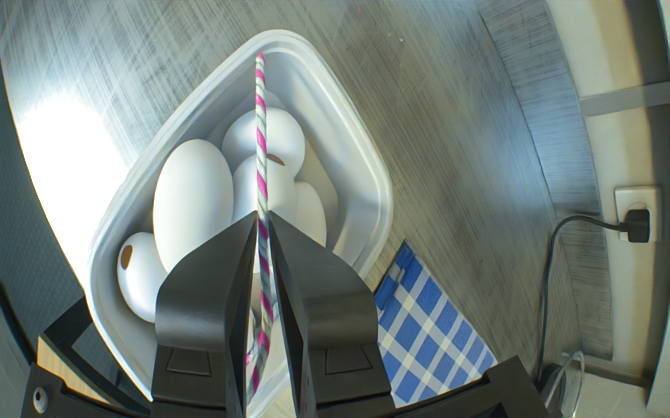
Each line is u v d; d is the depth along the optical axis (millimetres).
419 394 266
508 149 346
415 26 281
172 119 128
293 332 102
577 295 455
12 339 353
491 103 333
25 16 96
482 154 321
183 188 112
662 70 175
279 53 161
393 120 265
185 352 57
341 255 193
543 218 390
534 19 279
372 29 258
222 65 141
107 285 116
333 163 216
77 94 138
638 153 248
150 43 170
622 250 331
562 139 333
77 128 139
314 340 68
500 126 340
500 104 342
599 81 258
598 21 223
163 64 176
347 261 182
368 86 254
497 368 73
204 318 59
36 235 573
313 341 68
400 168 267
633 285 333
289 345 98
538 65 308
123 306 128
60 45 126
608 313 398
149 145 122
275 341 174
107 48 151
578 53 265
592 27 233
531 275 372
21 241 517
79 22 135
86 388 209
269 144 172
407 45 275
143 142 169
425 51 286
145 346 129
